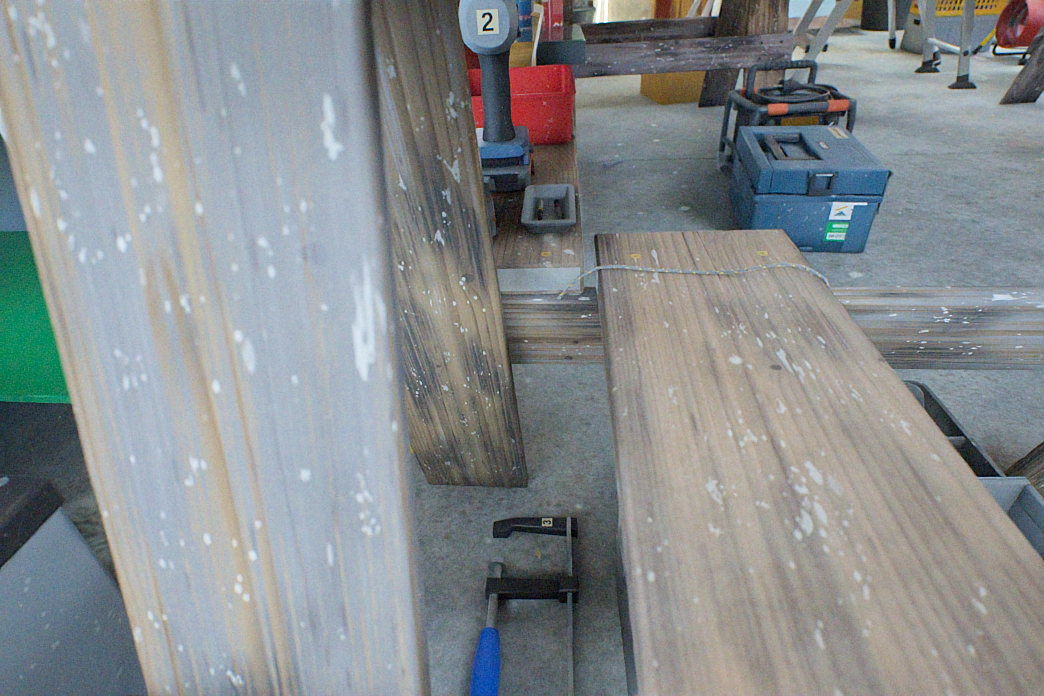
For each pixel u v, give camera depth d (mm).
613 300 493
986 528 290
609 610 709
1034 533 610
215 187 229
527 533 809
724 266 533
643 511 309
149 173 230
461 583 750
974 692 229
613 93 3130
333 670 295
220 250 236
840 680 235
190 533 279
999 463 869
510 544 795
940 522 294
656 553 288
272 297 240
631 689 591
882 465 327
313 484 264
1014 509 636
